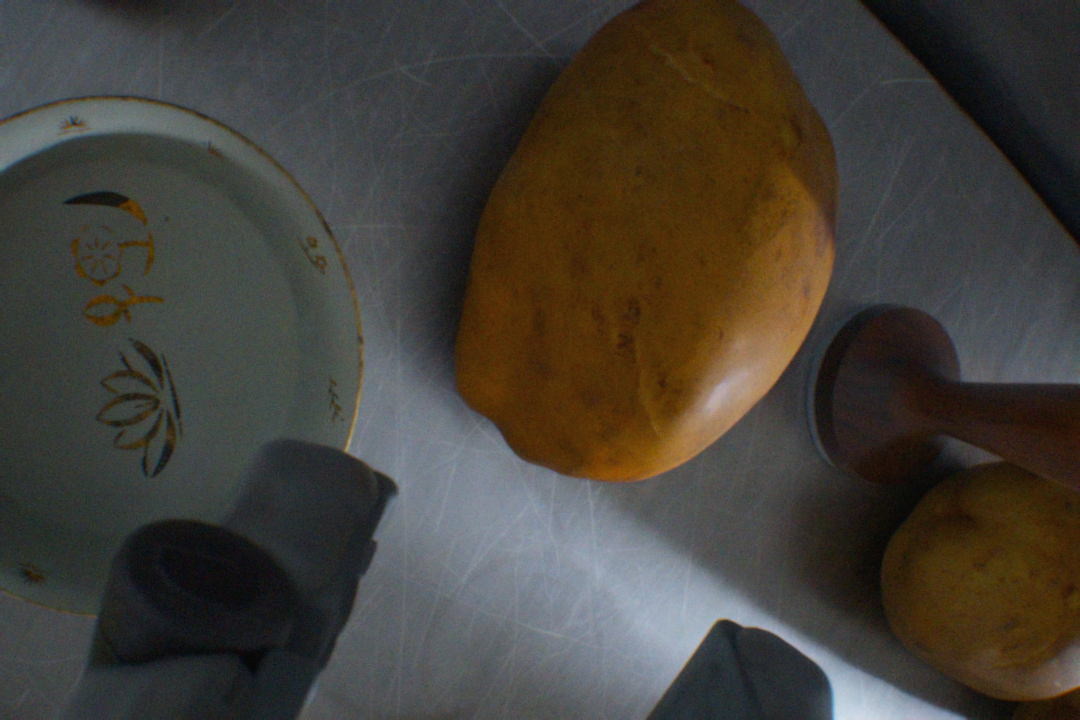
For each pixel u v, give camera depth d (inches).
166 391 7.75
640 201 6.90
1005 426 8.78
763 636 3.35
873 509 11.59
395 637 9.37
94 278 7.39
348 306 6.84
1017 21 9.90
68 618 8.08
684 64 7.19
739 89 7.06
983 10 10.13
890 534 11.76
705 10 7.41
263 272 7.66
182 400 7.78
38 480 7.16
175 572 2.18
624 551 10.25
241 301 7.76
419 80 8.80
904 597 10.22
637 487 10.22
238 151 6.42
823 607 11.47
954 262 11.66
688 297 6.89
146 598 2.08
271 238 7.36
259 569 2.40
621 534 10.21
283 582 2.40
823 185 7.46
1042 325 12.51
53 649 8.05
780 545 11.07
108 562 6.81
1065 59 9.94
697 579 10.67
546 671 10.07
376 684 9.35
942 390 9.93
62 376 7.39
